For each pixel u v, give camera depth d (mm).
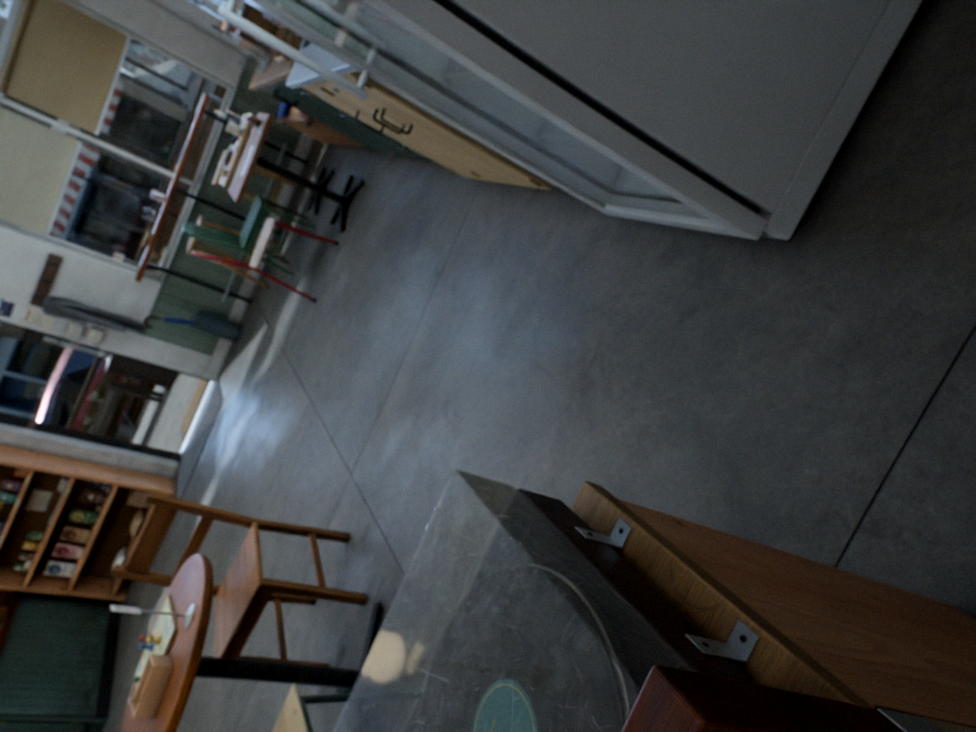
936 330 1318
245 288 7185
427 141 2712
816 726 300
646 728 278
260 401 5487
